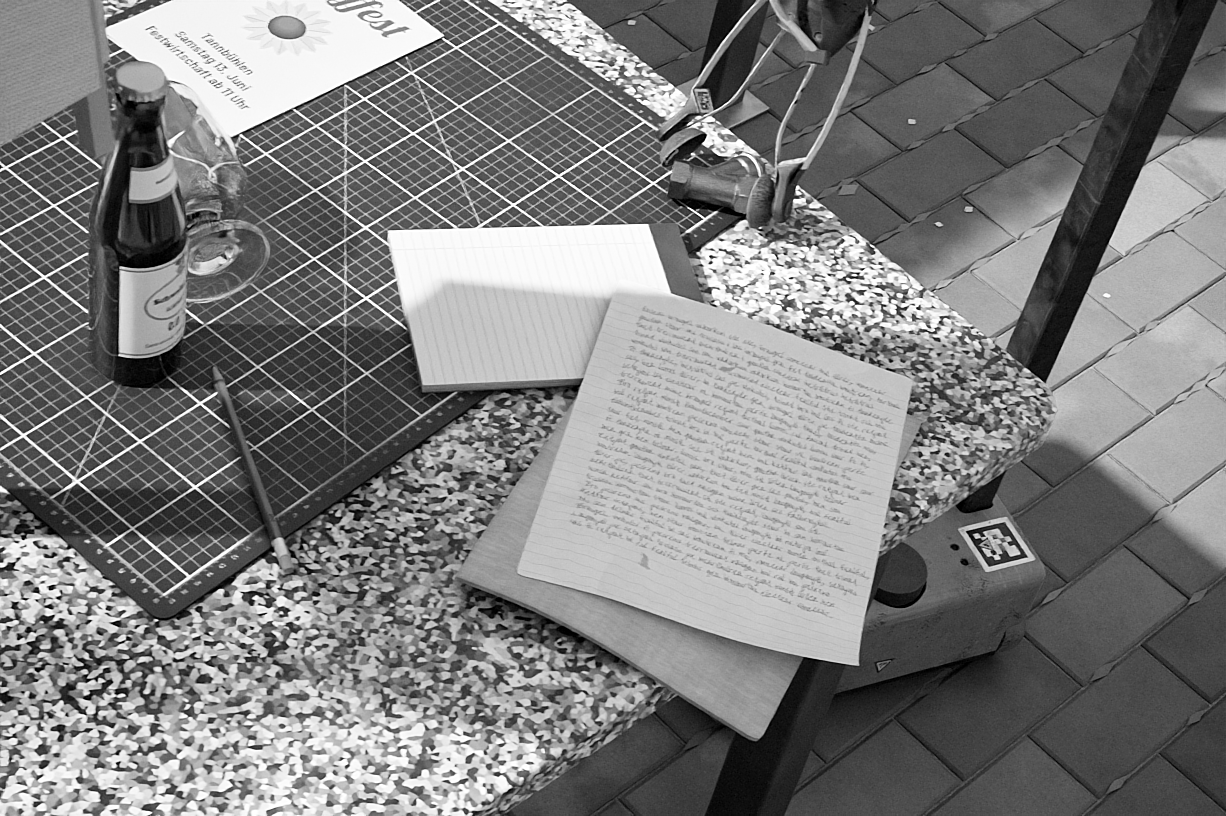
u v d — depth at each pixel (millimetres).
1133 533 2534
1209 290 2850
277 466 1394
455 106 1664
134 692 1265
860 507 1453
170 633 1297
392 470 1412
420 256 1535
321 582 1341
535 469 1418
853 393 1522
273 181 1573
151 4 1685
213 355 1449
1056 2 3238
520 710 1302
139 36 1653
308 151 1601
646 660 1334
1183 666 2406
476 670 1316
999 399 1552
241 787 1234
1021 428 1536
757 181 1603
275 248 1527
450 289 1517
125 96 1267
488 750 1279
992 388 1559
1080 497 2554
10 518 1334
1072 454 2601
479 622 1341
